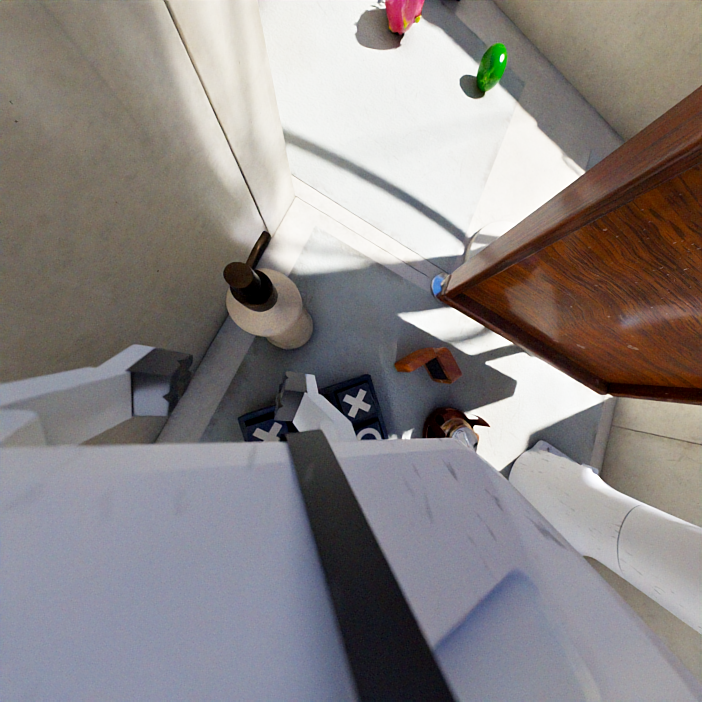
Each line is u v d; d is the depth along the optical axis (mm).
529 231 140
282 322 172
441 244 367
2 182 83
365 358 319
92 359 143
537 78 459
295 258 300
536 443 399
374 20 355
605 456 451
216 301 240
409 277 348
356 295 321
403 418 331
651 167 85
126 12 93
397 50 364
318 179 314
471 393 367
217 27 127
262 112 185
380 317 329
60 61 83
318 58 325
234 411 269
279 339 231
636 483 397
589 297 177
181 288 186
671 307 155
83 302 124
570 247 144
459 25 405
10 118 79
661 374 235
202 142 148
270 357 284
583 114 495
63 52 83
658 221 112
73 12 81
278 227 297
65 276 112
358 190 331
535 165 443
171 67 115
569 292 181
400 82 362
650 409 421
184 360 64
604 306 179
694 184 95
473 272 191
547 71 469
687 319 159
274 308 163
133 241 135
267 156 215
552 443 412
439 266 364
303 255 303
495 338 388
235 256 237
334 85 329
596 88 481
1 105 76
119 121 105
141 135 116
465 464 69
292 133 308
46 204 95
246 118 173
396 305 338
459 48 402
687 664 289
